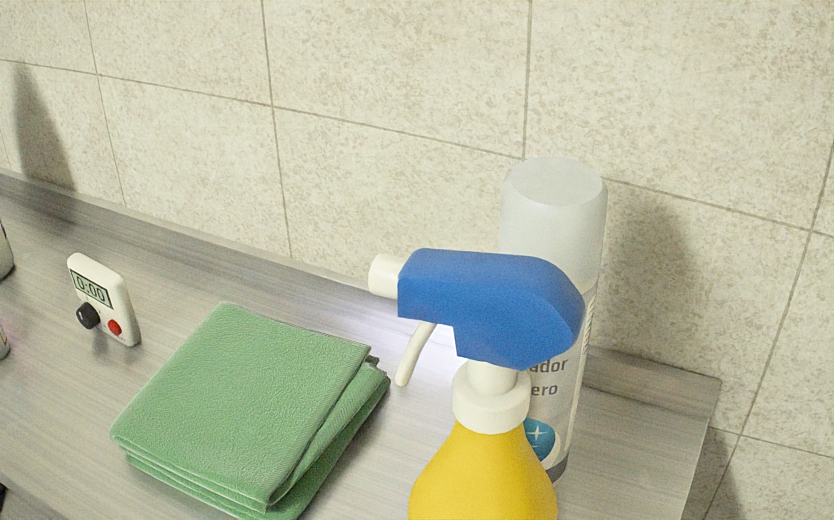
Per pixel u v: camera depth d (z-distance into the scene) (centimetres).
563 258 42.0
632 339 59.3
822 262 48.8
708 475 63.8
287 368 59.8
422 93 55.2
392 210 62.3
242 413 56.1
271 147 64.0
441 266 32.7
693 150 48.9
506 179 43.0
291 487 51.6
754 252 50.8
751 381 56.6
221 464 52.0
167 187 72.4
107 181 76.2
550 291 31.0
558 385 47.8
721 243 51.6
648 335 58.5
